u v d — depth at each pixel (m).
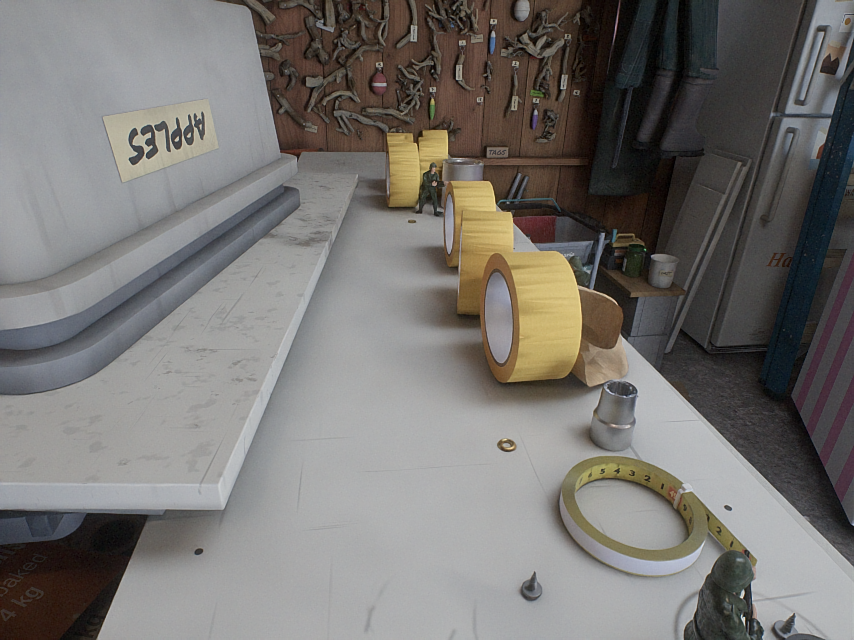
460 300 0.554
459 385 0.477
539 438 0.414
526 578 0.304
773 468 1.949
